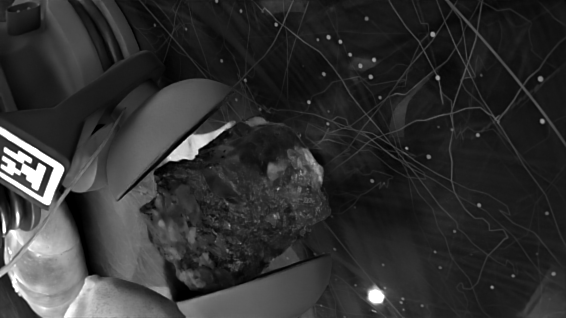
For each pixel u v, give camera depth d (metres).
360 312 0.134
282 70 0.115
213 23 0.123
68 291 0.255
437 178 0.100
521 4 0.073
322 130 0.115
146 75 0.101
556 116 0.077
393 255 0.117
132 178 0.093
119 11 0.146
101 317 0.164
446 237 0.104
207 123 0.142
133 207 0.197
